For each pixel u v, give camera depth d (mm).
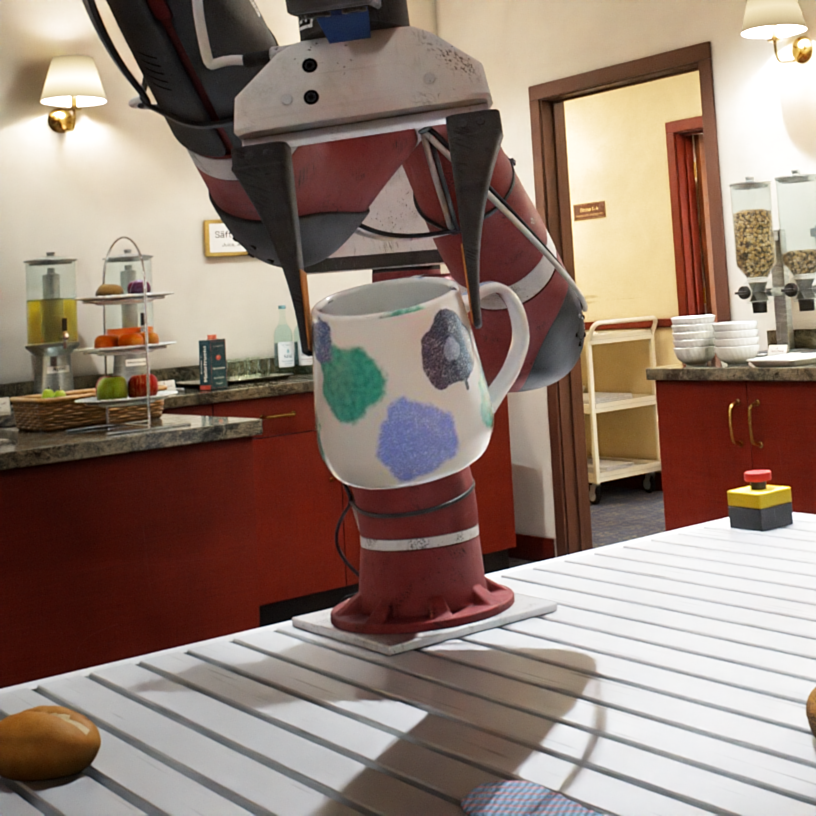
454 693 1256
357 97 721
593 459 7331
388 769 1068
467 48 6389
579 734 1115
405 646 1416
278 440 5082
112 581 3209
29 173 5191
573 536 5789
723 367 4238
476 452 696
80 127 5345
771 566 1708
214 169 982
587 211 8219
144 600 3254
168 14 856
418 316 673
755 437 4149
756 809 931
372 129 730
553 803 957
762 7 4690
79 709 1295
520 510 6024
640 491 7733
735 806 939
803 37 4851
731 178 5112
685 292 7573
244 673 1385
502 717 1174
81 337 5248
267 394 5053
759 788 969
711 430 4288
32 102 5231
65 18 5357
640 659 1325
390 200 1581
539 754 1073
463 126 725
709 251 7657
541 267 1346
